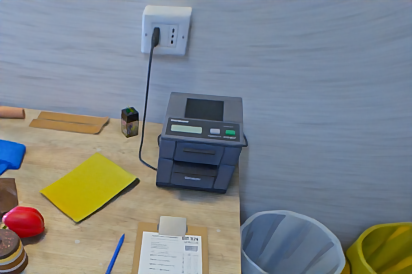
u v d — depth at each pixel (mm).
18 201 832
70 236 760
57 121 1063
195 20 840
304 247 1305
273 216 1272
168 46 856
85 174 869
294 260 1375
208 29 849
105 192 828
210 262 713
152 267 700
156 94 1003
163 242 744
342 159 1072
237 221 790
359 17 816
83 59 961
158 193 854
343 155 1061
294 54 865
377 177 1109
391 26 829
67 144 986
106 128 1040
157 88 987
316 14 811
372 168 1085
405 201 1173
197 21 841
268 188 1216
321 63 875
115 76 982
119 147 978
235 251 733
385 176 1103
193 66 920
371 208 1213
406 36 842
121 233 767
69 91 1049
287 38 843
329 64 875
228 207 820
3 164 902
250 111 993
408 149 1029
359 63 872
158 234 760
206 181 819
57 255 725
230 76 924
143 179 888
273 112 984
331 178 1135
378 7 808
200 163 790
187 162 792
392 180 1113
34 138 1004
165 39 845
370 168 1086
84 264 709
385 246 1296
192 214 805
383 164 1071
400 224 1214
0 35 962
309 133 1019
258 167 1149
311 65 879
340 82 903
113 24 878
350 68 880
